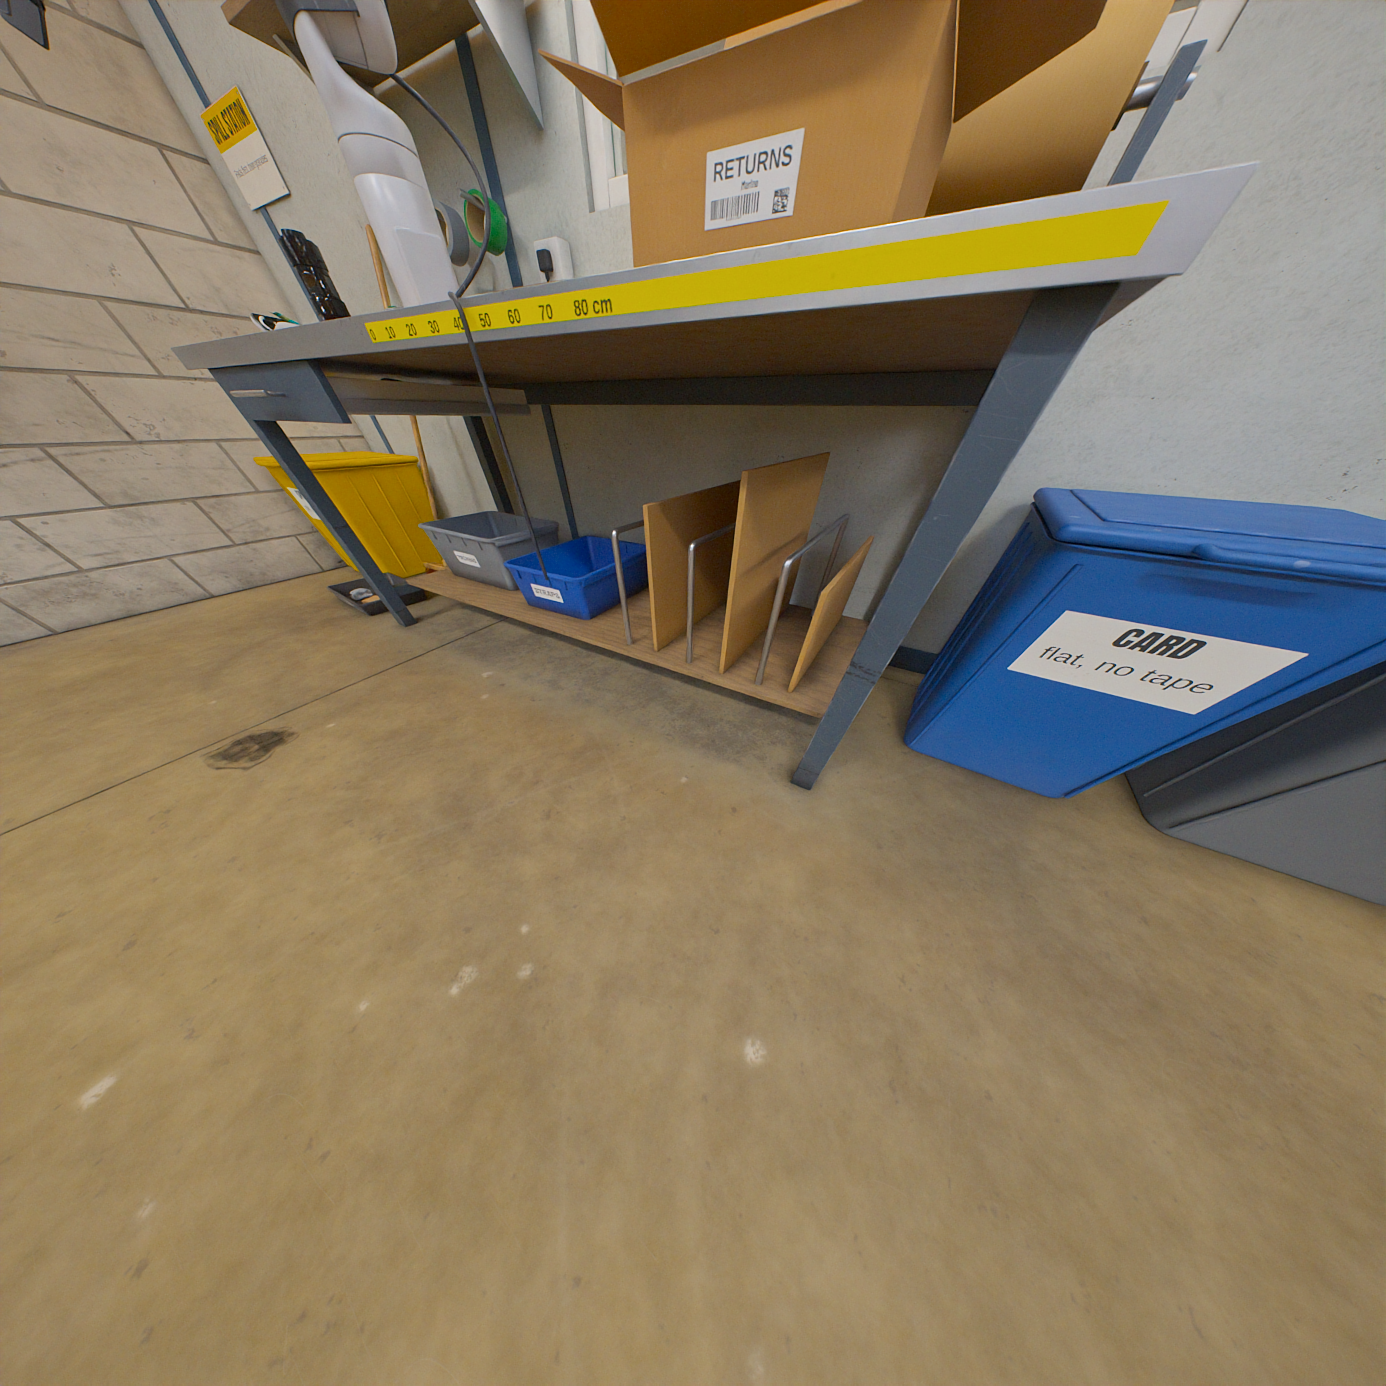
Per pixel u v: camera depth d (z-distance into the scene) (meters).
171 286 1.275
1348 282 0.514
